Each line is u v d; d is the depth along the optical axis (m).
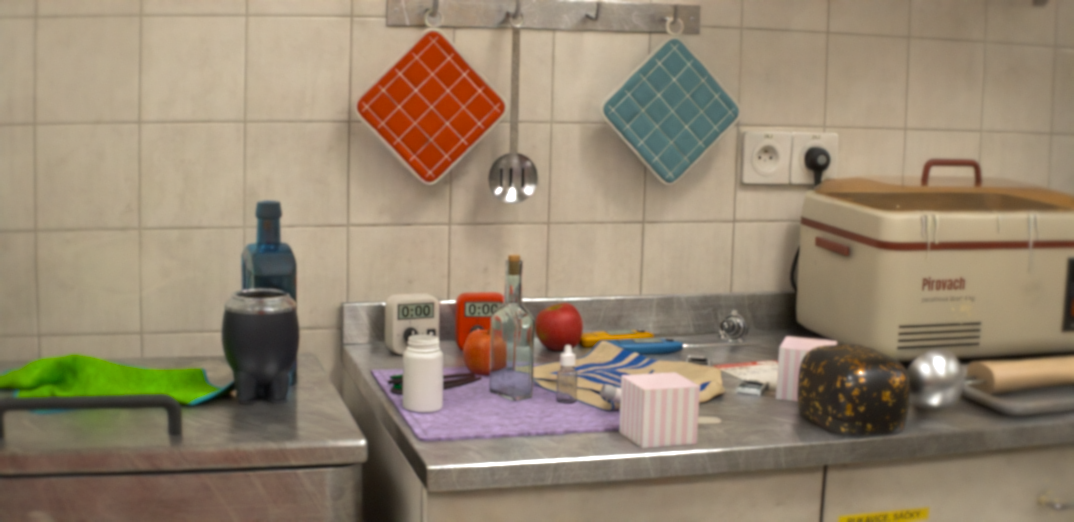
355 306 2.094
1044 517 1.796
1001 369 1.855
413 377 1.718
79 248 1.987
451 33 2.088
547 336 2.075
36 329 1.987
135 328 2.027
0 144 1.933
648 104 2.132
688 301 2.237
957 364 1.766
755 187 2.258
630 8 2.152
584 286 2.205
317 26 2.032
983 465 1.753
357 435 1.595
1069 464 1.794
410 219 2.115
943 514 1.748
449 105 2.056
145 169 1.996
